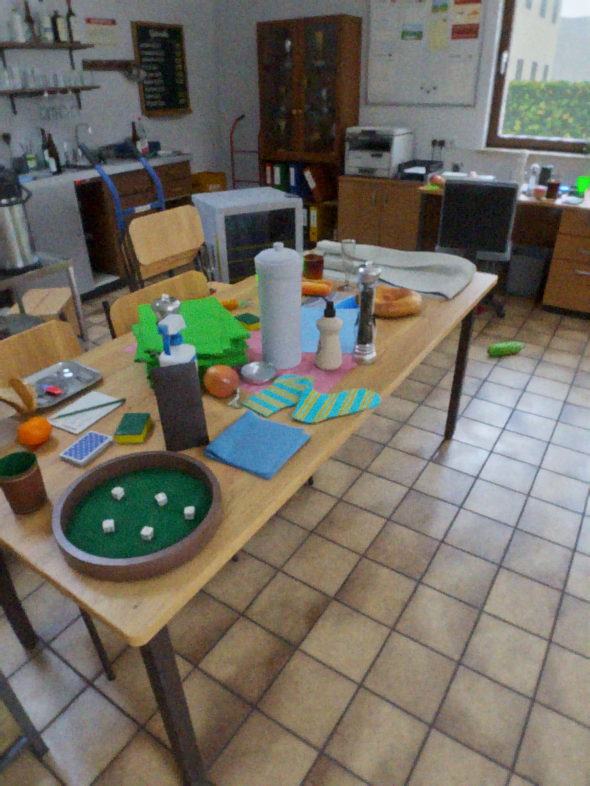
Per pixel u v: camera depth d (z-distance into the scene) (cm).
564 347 307.7
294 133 448.1
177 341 102.2
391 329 153.9
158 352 120.7
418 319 160.1
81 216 373.0
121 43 406.4
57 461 102.3
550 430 234.6
